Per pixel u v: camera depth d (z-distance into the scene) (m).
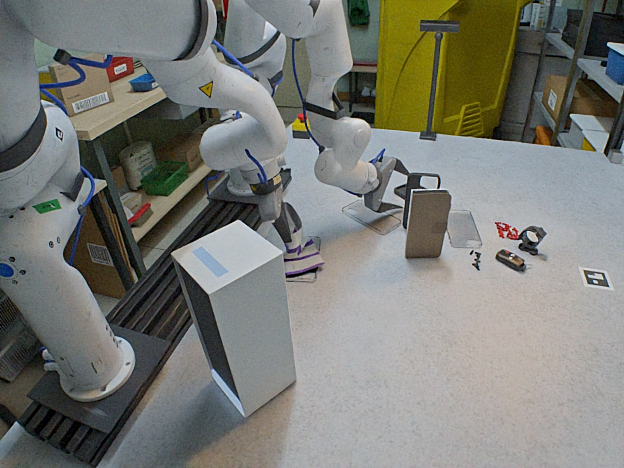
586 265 0.819
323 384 0.633
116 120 1.495
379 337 0.704
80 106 1.542
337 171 0.813
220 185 1.100
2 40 0.323
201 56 0.466
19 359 1.579
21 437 0.561
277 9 0.641
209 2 0.379
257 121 0.599
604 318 0.696
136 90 1.735
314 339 0.709
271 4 0.641
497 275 0.815
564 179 1.130
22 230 0.419
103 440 0.546
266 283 0.480
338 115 0.814
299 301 0.788
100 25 0.308
